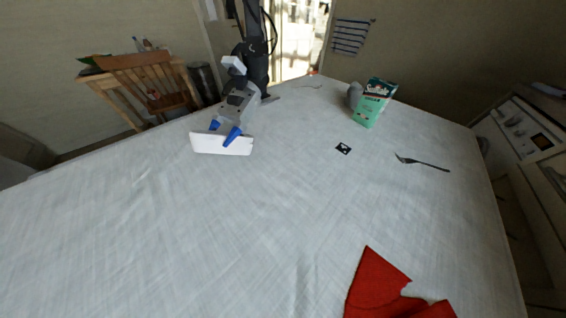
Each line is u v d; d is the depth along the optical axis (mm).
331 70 1833
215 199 284
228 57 221
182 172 328
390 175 346
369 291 185
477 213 274
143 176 313
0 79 804
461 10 837
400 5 1042
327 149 407
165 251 212
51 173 304
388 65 1338
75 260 192
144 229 233
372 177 339
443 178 343
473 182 336
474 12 802
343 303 178
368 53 1410
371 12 1202
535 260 247
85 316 152
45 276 174
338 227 254
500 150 500
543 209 279
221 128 462
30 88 913
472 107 1039
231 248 223
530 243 268
